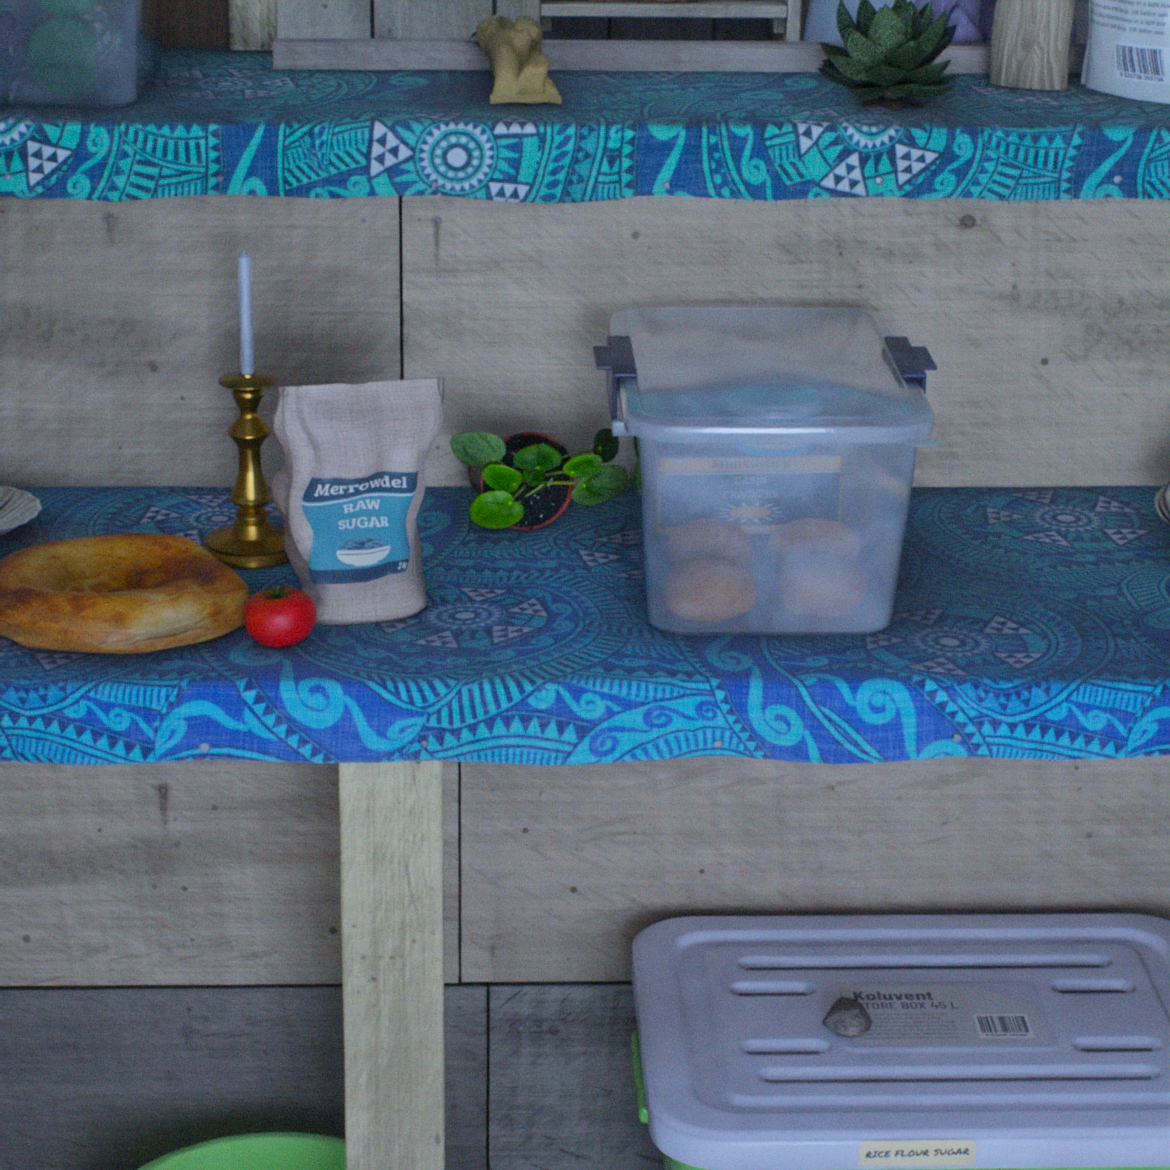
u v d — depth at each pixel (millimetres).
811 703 2318
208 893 2897
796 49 2821
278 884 2896
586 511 2689
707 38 5854
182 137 2576
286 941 2919
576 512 2686
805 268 2691
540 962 2938
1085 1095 2578
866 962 2814
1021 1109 2566
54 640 2323
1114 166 2616
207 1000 2939
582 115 2619
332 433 2363
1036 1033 2676
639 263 2683
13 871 2880
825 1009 2717
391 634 2398
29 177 2580
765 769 2871
